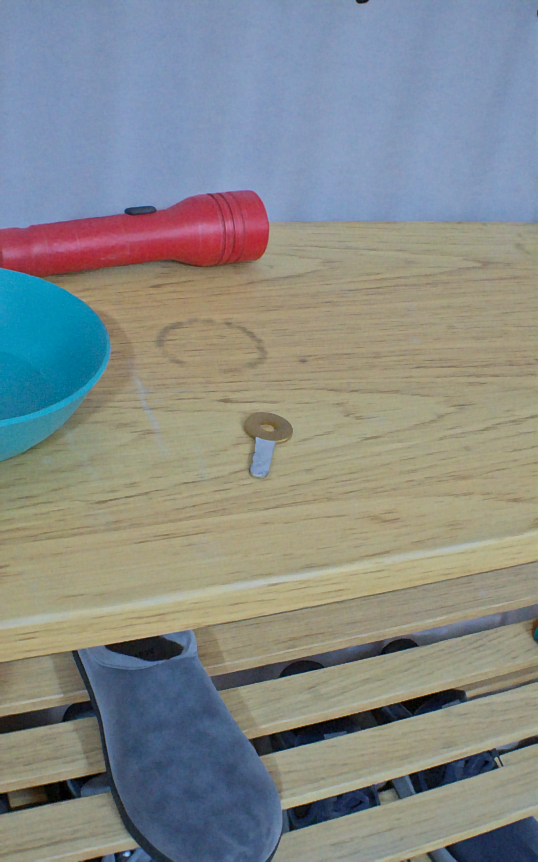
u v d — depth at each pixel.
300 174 0.681
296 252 0.644
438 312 0.611
